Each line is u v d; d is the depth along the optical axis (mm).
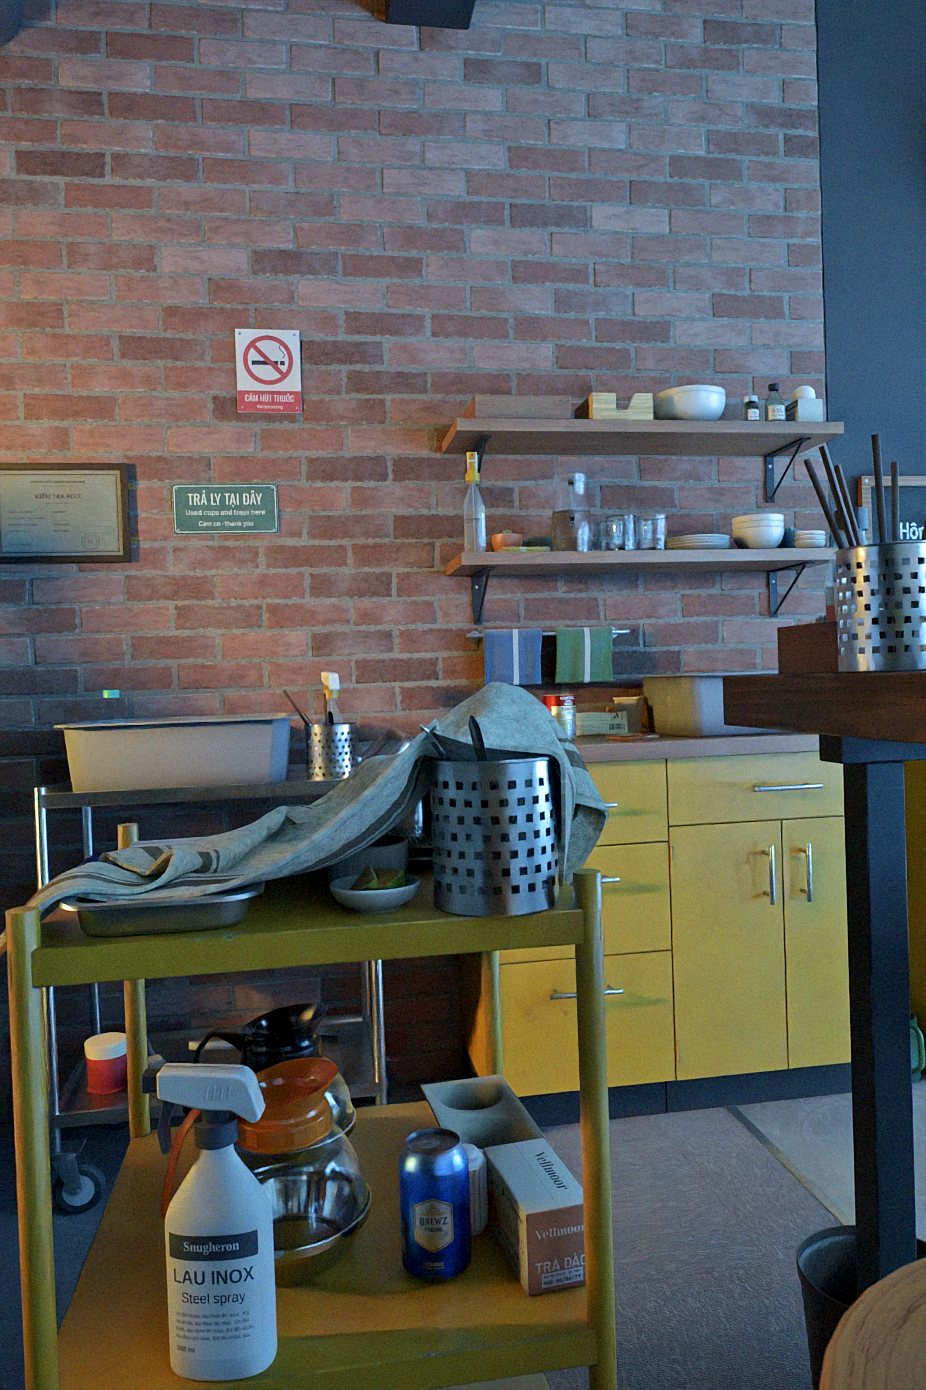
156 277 2476
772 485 2750
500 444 2510
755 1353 1528
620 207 2673
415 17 2538
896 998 1149
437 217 2593
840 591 1033
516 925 825
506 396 2395
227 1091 802
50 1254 772
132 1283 930
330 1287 913
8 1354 1585
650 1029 2288
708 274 2717
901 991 1150
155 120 2473
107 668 2469
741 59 2729
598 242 2665
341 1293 903
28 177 2427
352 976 2577
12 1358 1575
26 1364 766
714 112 2716
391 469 2582
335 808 1106
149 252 2473
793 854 2343
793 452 2719
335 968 2569
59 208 2439
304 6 2529
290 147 2527
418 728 2599
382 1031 2077
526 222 2631
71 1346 843
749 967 2327
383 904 829
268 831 1051
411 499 2590
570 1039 2257
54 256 2436
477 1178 985
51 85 2433
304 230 2535
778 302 2752
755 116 2736
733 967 2321
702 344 2719
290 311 2532
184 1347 794
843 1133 2238
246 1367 793
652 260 2692
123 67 2458
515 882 815
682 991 2300
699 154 2712
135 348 2472
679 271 2703
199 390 2496
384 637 2582
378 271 2570
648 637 2700
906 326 2816
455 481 2610
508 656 2563
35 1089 763
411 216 2582
